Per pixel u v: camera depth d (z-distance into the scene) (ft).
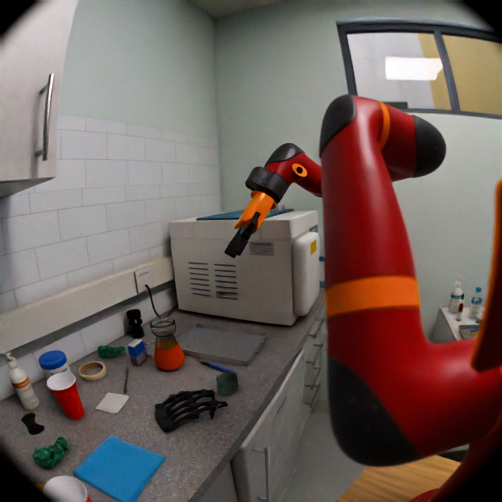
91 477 1.135
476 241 3.722
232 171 5.298
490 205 3.507
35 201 2.179
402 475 1.231
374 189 0.960
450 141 3.624
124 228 3.314
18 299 2.005
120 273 3.130
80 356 2.632
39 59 1.143
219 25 4.766
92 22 2.321
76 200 2.643
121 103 3.080
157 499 1.088
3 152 1.091
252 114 4.921
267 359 2.734
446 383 0.659
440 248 4.028
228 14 4.573
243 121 5.017
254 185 2.502
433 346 0.798
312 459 4.039
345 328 0.853
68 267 2.575
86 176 2.736
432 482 1.074
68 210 2.557
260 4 4.232
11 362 1.596
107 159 2.985
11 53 0.941
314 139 4.576
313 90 4.390
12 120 1.101
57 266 2.447
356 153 1.034
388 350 0.749
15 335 1.827
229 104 5.057
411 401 0.651
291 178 2.508
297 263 3.203
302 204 4.885
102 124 2.840
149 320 3.719
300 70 4.391
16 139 1.156
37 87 1.199
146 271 3.447
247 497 1.948
